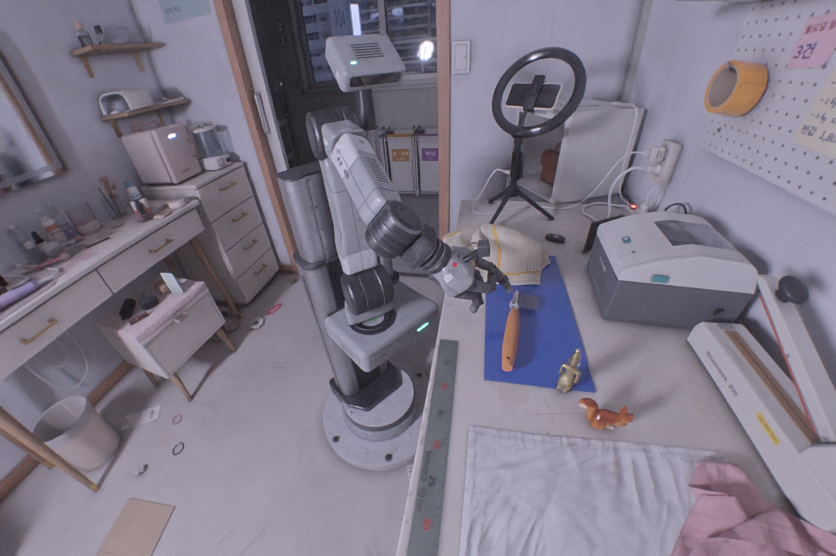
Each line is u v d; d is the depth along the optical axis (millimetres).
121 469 1103
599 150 983
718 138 624
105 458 1120
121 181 1426
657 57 898
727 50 606
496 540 334
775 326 379
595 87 1175
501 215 1016
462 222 993
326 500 1007
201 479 1074
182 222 1341
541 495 367
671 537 312
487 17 1122
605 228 652
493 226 835
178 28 1364
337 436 1145
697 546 290
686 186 765
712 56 655
